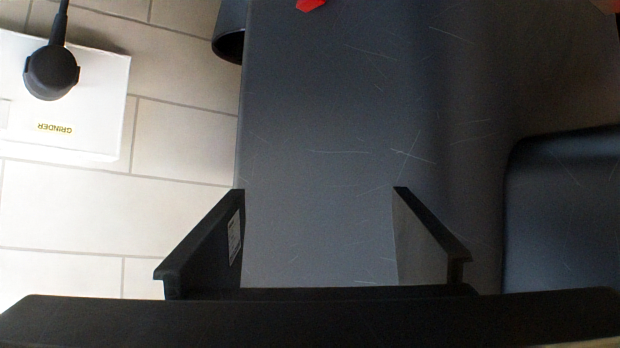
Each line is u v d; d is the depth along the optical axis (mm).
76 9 385
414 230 125
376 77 204
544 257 158
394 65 196
